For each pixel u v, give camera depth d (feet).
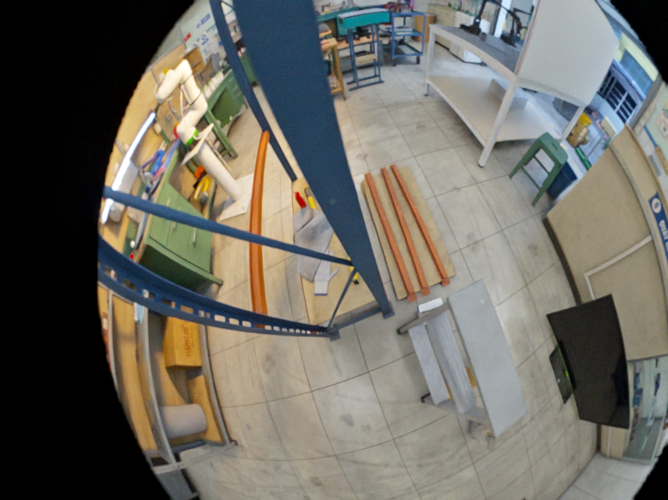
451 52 8.015
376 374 3.204
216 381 2.791
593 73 1.658
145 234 0.965
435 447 2.772
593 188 2.353
